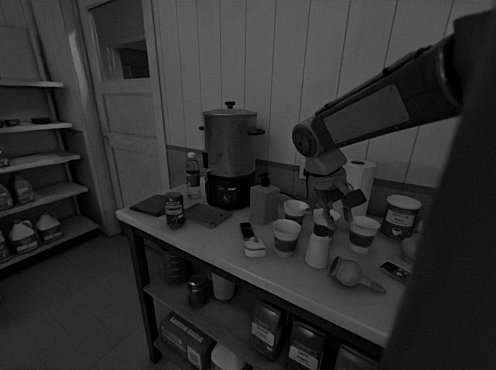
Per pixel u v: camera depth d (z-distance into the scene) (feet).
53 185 7.466
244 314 3.064
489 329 0.220
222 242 2.442
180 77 4.156
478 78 0.222
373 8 2.442
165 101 4.538
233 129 2.753
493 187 0.204
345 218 1.690
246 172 3.012
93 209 7.936
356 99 0.979
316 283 1.909
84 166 7.366
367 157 2.872
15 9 6.109
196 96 4.079
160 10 3.978
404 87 0.793
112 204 7.600
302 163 3.309
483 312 0.221
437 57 0.671
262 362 2.511
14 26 6.155
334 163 1.414
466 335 0.236
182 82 4.164
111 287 5.715
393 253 2.280
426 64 0.700
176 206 2.596
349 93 1.021
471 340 0.233
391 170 2.770
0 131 5.444
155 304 5.252
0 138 6.297
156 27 4.134
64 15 5.628
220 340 2.741
